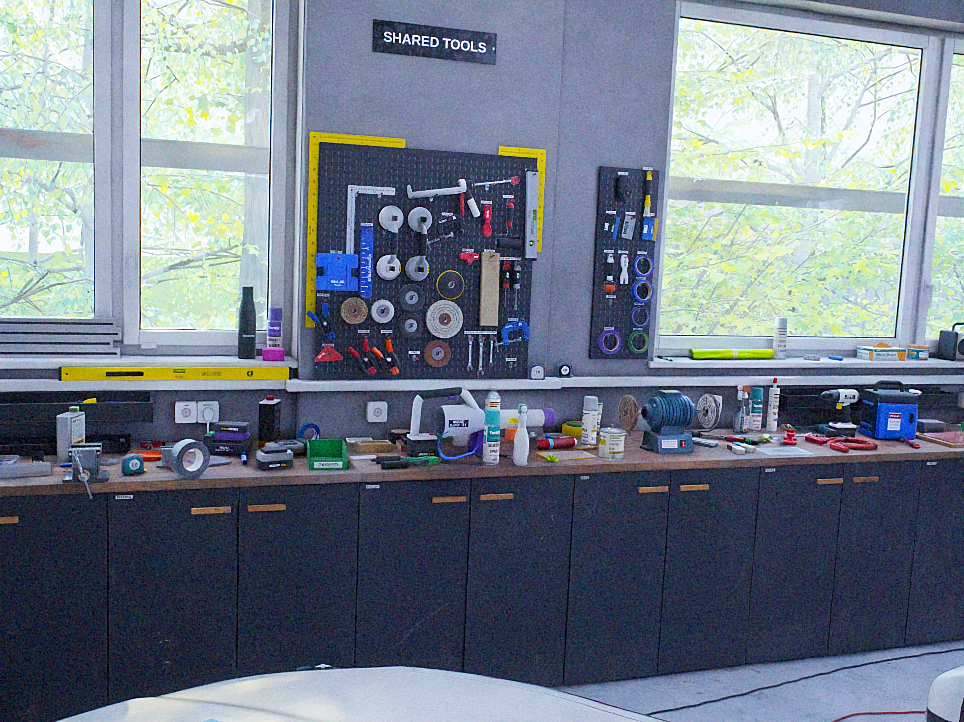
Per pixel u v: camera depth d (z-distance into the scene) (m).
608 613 4.011
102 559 3.332
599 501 3.931
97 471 3.318
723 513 4.132
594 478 3.910
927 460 4.457
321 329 3.980
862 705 3.951
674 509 4.051
